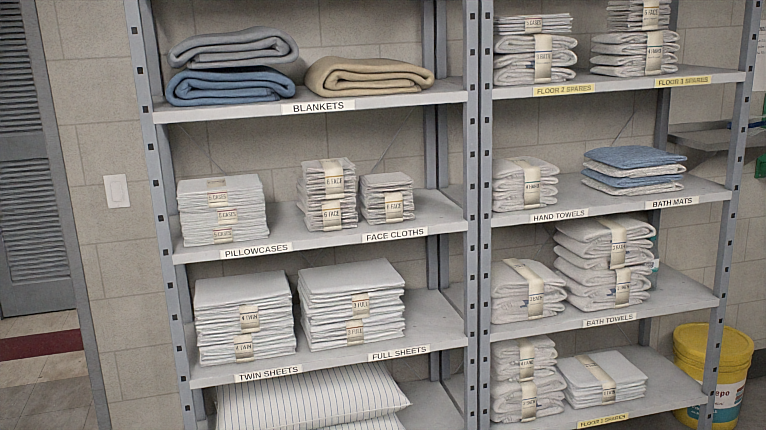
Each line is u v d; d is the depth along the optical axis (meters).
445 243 2.545
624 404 2.499
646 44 2.151
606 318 2.313
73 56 2.104
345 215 2.047
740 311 3.056
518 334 2.247
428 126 2.401
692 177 2.489
